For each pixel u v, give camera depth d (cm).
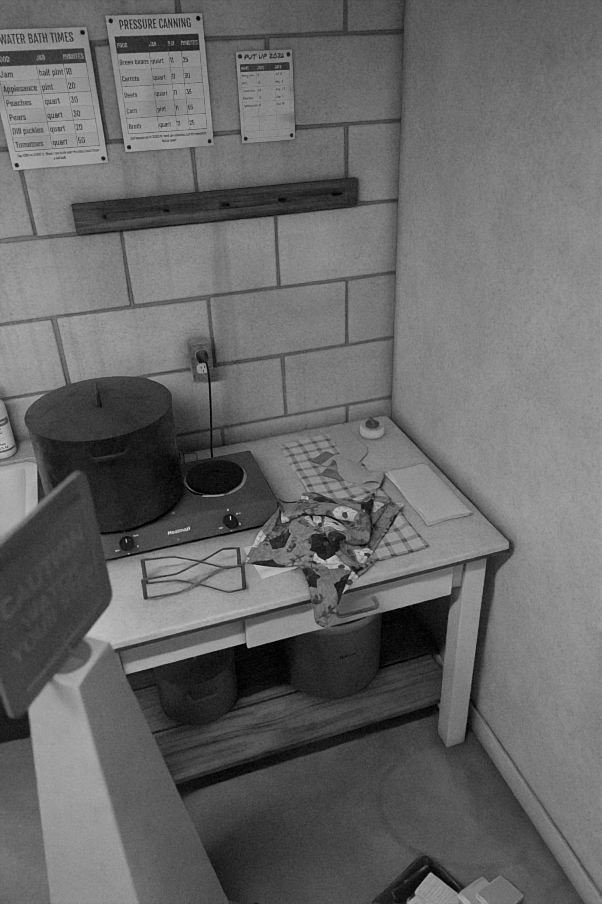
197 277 190.3
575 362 138.1
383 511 181.1
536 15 130.2
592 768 158.8
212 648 161.9
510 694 189.3
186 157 175.4
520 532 169.1
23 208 169.2
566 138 128.7
